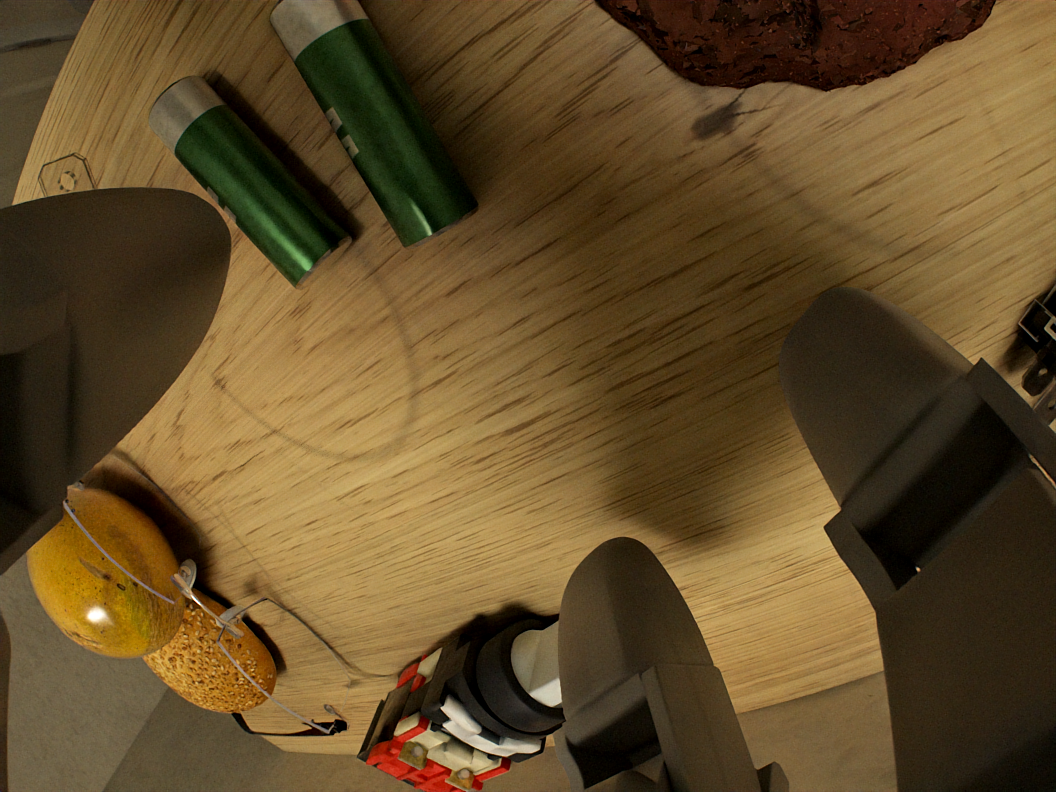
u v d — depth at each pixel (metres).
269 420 0.143
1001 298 0.083
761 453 0.114
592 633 0.087
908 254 0.085
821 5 0.057
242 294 0.124
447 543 0.151
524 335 0.113
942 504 0.053
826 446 0.062
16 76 0.686
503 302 0.110
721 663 0.154
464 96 0.091
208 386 0.143
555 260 0.103
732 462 0.117
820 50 0.063
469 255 0.107
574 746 0.082
